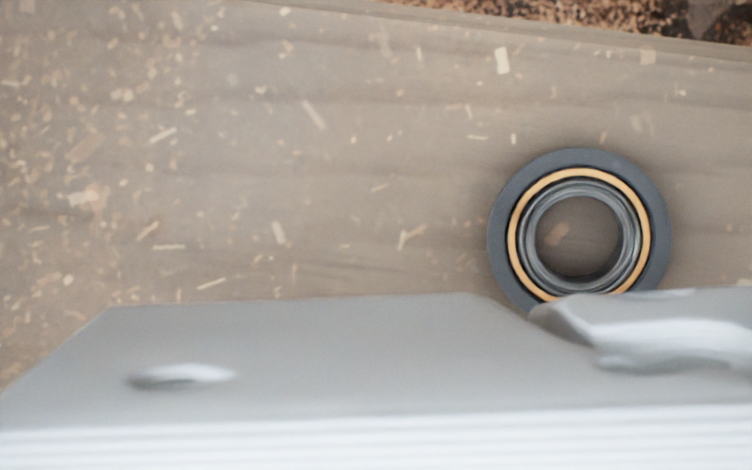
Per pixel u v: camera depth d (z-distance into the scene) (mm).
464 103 217
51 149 221
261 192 221
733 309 60
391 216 221
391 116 218
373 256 222
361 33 215
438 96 217
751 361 56
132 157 221
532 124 217
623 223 211
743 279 220
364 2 217
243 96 218
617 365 52
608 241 220
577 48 214
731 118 215
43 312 227
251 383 50
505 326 58
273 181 221
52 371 54
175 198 222
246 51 217
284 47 216
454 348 54
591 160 210
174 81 218
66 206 223
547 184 213
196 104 219
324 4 216
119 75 219
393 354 54
